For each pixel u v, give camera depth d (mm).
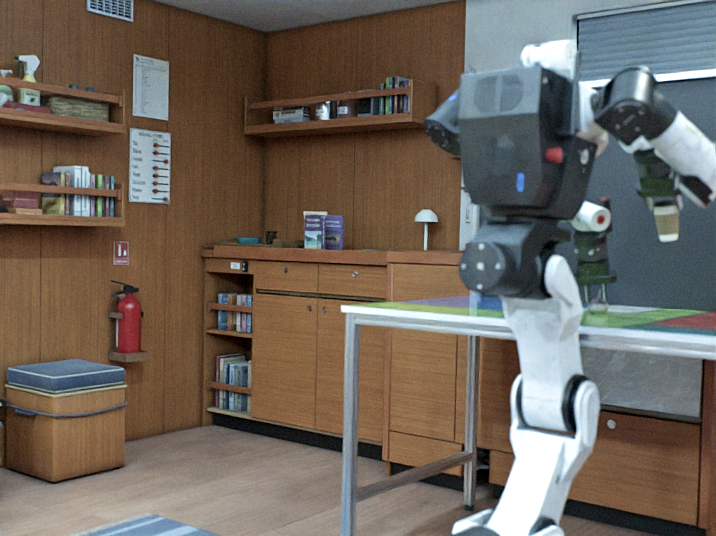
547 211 1924
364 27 4348
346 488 2632
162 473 3592
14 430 3553
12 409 3559
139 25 4086
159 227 4227
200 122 4406
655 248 2795
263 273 4204
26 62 3536
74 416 3456
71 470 3455
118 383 3618
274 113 4563
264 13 4340
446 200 4074
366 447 3924
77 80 3836
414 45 4168
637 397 2951
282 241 4255
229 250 4315
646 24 3509
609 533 2976
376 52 4305
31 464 3482
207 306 4465
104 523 2962
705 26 3374
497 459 3281
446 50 4061
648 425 2932
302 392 4065
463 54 4006
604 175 2895
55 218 3541
